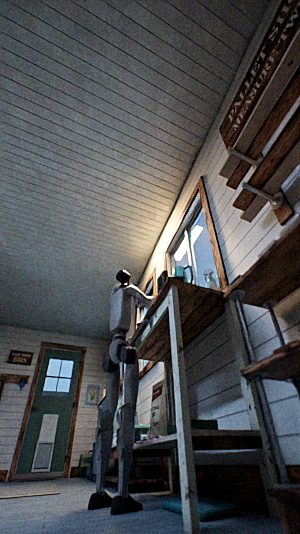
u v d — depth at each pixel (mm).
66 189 2598
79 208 2796
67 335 5431
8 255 3376
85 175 2479
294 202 1092
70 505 1312
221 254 1618
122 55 1758
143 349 1912
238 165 1367
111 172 2463
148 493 1668
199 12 1602
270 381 1057
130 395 1330
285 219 1105
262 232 1265
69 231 3067
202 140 2246
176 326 1089
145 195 2690
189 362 1811
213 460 1347
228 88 1936
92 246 3292
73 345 5350
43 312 4662
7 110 2005
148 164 2410
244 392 1115
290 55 997
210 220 1826
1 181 2500
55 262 3526
